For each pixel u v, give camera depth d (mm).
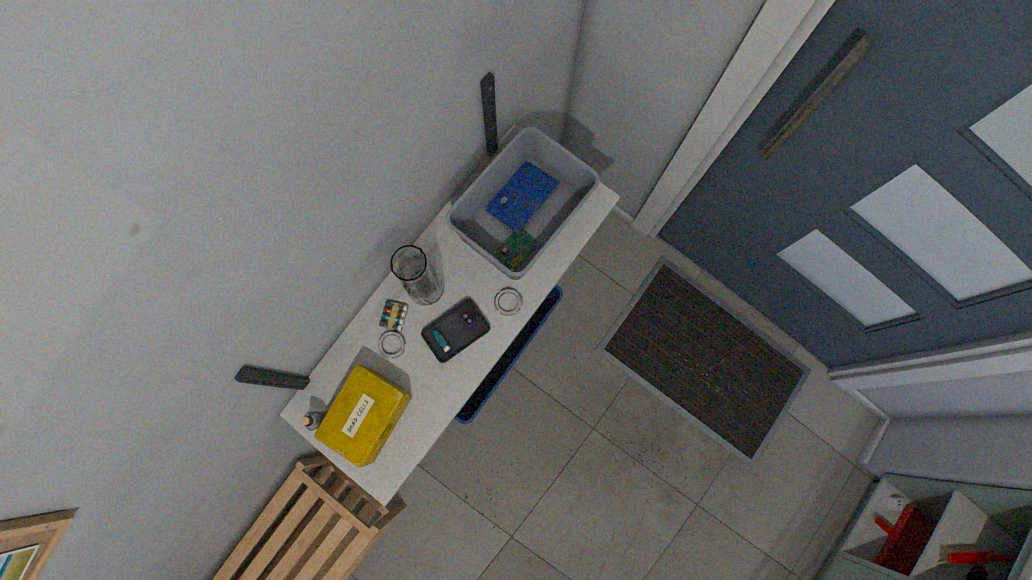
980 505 1240
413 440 1108
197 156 487
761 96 1011
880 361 1527
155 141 428
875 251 1168
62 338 452
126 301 512
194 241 561
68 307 439
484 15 797
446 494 1766
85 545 683
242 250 655
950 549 1215
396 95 743
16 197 329
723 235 1625
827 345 1718
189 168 487
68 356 472
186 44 393
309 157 660
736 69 974
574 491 1767
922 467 1420
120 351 546
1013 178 736
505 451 1796
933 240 1016
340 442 1014
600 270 1927
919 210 984
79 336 473
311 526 1377
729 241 1630
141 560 897
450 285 1176
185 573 1167
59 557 630
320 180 717
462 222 1170
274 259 738
